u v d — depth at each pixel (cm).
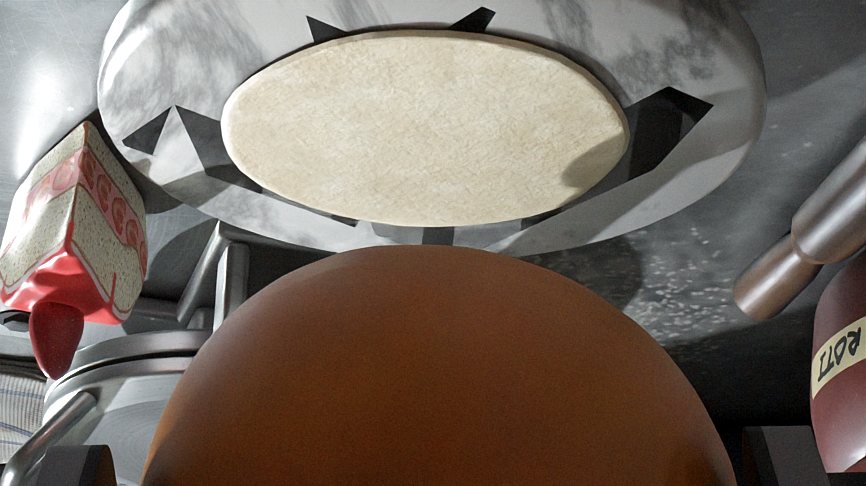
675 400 20.7
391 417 19.8
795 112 75.4
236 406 20.8
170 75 69.4
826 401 84.1
